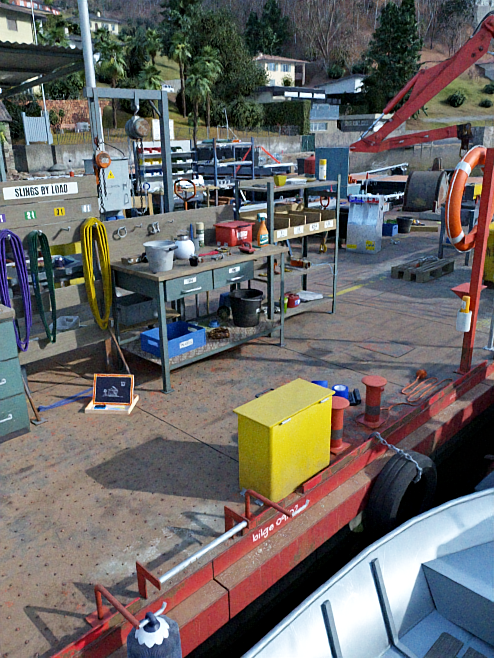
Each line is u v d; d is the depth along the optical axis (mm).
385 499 3022
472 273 3948
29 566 2389
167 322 5467
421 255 8159
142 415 3660
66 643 2023
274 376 4205
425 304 5864
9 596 2235
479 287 3967
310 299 5438
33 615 2144
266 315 5090
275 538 2669
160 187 9178
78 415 3676
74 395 3957
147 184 9575
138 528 2607
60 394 3982
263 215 4498
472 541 2862
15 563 2408
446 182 12365
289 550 2649
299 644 2248
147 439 3370
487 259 6241
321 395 2864
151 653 1865
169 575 2131
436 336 4951
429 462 3207
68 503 2797
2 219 3426
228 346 4325
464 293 4090
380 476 3090
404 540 2698
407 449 3390
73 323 4263
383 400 3796
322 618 2350
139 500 2807
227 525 2525
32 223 3567
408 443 3455
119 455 3206
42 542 2530
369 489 3110
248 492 2572
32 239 3524
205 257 4204
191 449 3252
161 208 9099
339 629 2413
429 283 6662
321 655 2332
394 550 2659
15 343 3258
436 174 12210
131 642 1904
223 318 4837
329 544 3131
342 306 5855
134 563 2394
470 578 2638
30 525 2644
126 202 5766
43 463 3143
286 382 4100
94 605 2184
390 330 5123
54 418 3644
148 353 4157
